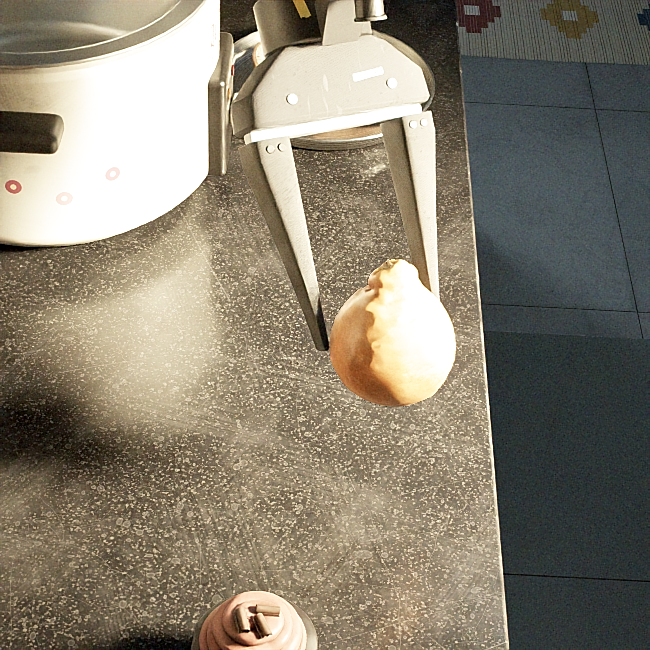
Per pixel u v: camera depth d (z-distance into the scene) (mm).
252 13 1271
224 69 991
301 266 761
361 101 771
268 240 1026
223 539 816
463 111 1167
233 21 1259
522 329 2226
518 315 2250
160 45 910
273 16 759
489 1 3007
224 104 991
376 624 776
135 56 899
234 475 853
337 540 819
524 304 2271
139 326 950
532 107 2710
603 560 1883
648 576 1867
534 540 1904
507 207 2465
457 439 884
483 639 772
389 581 798
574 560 1881
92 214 956
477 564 810
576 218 2451
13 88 878
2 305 959
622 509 1953
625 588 1850
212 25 960
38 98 884
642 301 2290
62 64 875
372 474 859
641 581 1860
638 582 1858
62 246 1010
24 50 1092
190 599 783
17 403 890
